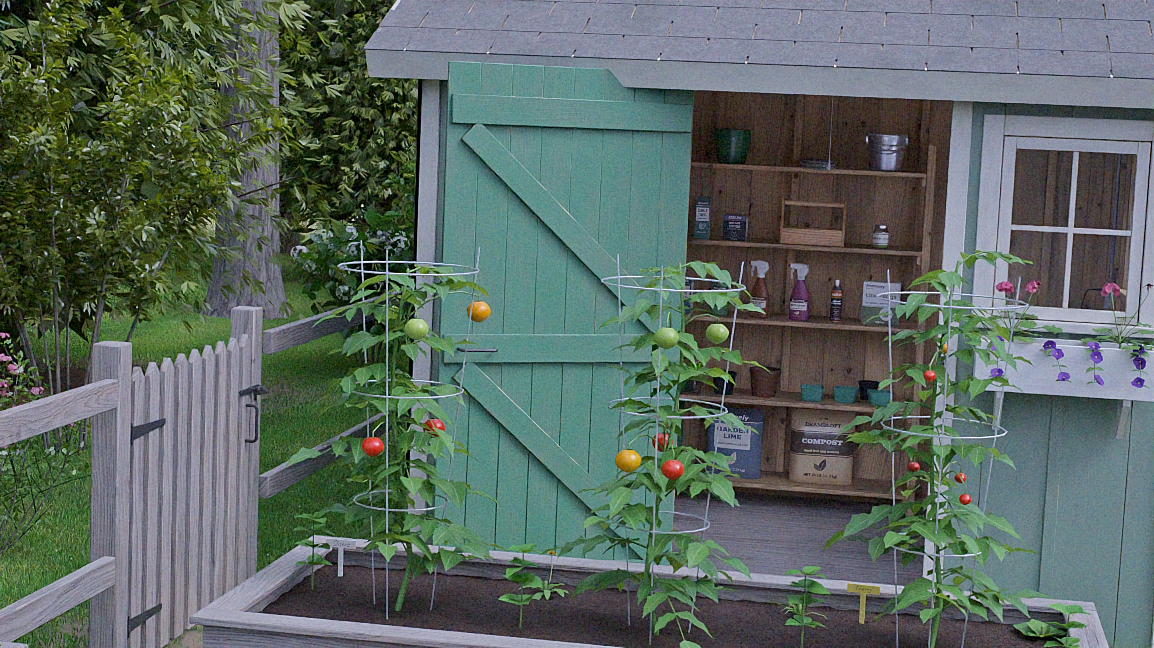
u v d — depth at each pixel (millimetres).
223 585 6641
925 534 4594
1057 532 6630
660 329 4566
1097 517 6600
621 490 4700
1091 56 6379
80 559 7300
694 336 9283
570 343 6611
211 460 6420
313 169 18795
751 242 8760
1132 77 6223
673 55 6529
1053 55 6399
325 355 13556
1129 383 6316
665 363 4669
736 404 9278
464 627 4874
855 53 6478
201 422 6347
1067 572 6638
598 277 6619
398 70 6718
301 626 4591
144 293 9342
